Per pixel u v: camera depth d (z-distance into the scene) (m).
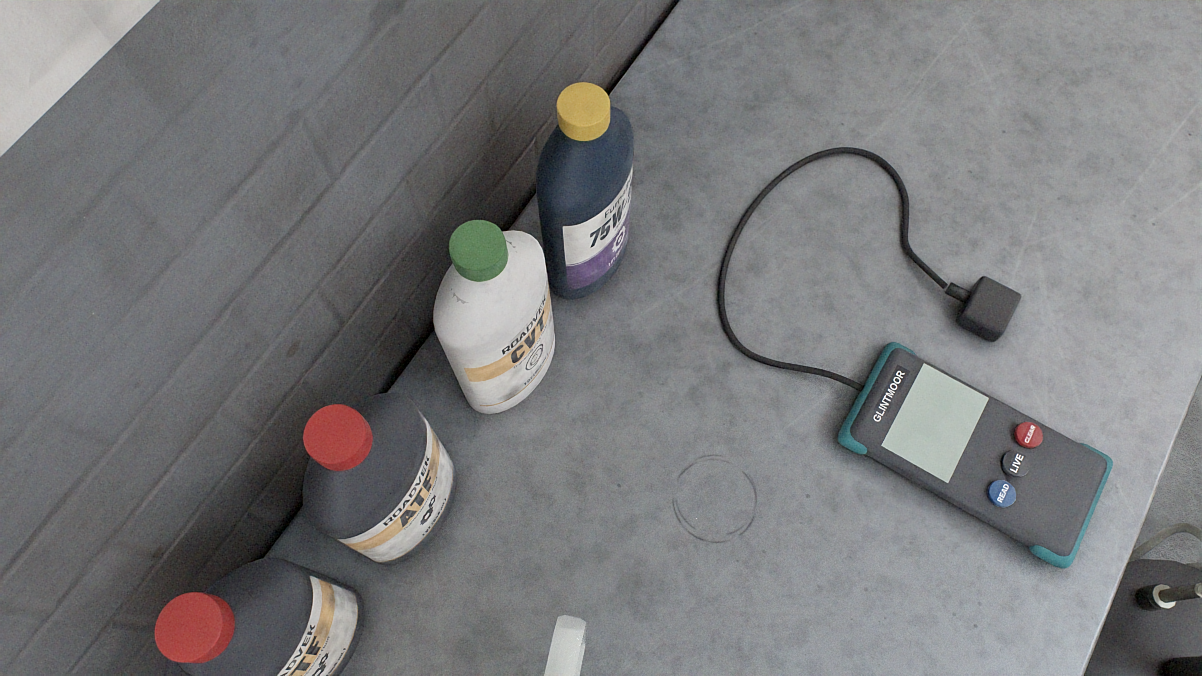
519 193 0.853
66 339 0.426
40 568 0.498
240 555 0.717
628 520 0.741
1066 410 0.776
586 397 0.781
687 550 0.732
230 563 0.708
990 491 0.718
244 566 0.561
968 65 0.913
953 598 0.718
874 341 0.800
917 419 0.746
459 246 0.577
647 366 0.792
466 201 0.754
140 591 0.607
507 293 0.610
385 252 0.671
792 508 0.745
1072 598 0.718
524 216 0.848
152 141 0.410
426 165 0.658
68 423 0.458
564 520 0.741
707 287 0.820
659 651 0.703
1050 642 0.705
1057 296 0.817
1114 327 0.805
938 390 0.755
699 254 0.833
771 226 0.844
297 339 0.621
